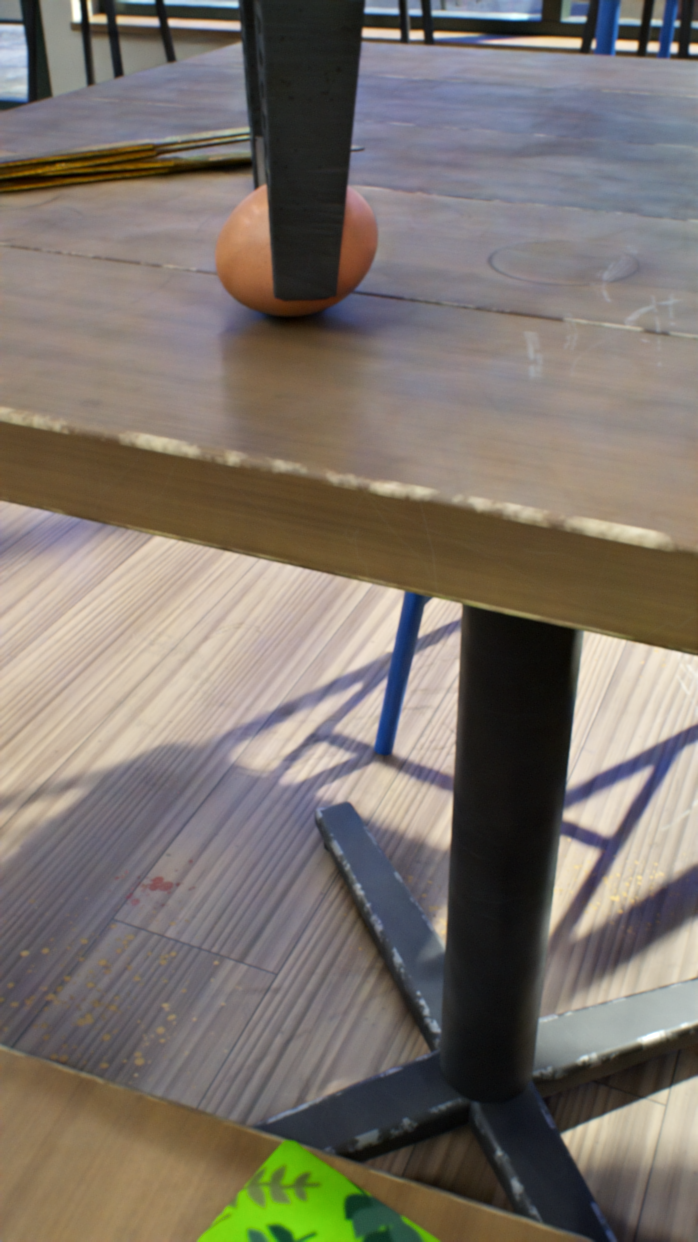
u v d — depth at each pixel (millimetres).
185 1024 1085
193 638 1600
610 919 1184
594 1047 995
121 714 1465
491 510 304
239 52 911
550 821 795
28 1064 522
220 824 1302
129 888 1225
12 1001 1108
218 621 1634
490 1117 938
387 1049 1061
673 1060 1049
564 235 500
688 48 2067
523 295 437
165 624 1629
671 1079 1033
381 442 335
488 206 539
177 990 1117
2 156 630
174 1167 481
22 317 423
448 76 816
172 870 1245
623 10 4236
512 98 749
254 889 1222
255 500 333
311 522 329
